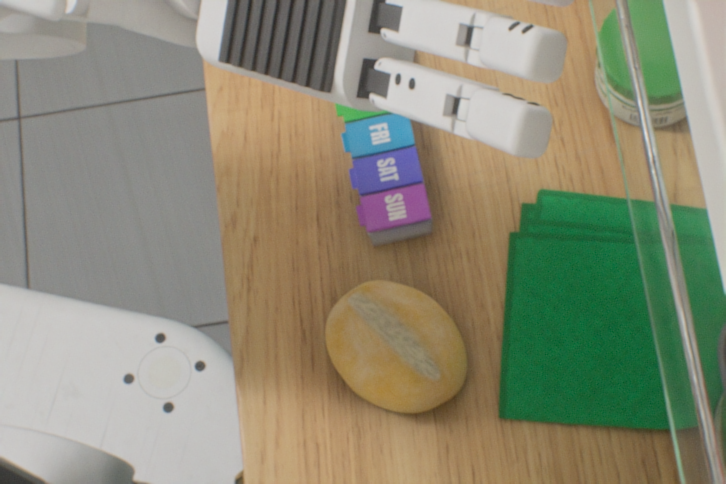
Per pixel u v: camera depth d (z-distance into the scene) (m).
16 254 1.942
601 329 1.009
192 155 1.964
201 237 1.926
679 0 0.252
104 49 2.025
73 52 0.695
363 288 0.996
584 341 1.008
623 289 1.016
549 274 1.024
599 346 1.006
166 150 1.970
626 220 1.034
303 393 1.018
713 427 0.657
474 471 0.991
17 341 1.499
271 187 1.069
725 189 0.236
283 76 0.506
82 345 1.492
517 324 1.016
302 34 0.499
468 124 0.443
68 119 1.997
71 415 1.470
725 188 0.236
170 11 0.558
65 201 1.959
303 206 1.062
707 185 0.252
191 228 1.931
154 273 1.916
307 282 1.043
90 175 1.968
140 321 1.497
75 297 1.915
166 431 1.456
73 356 1.489
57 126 1.995
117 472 1.299
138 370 1.478
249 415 1.017
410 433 1.003
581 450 0.989
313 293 1.040
